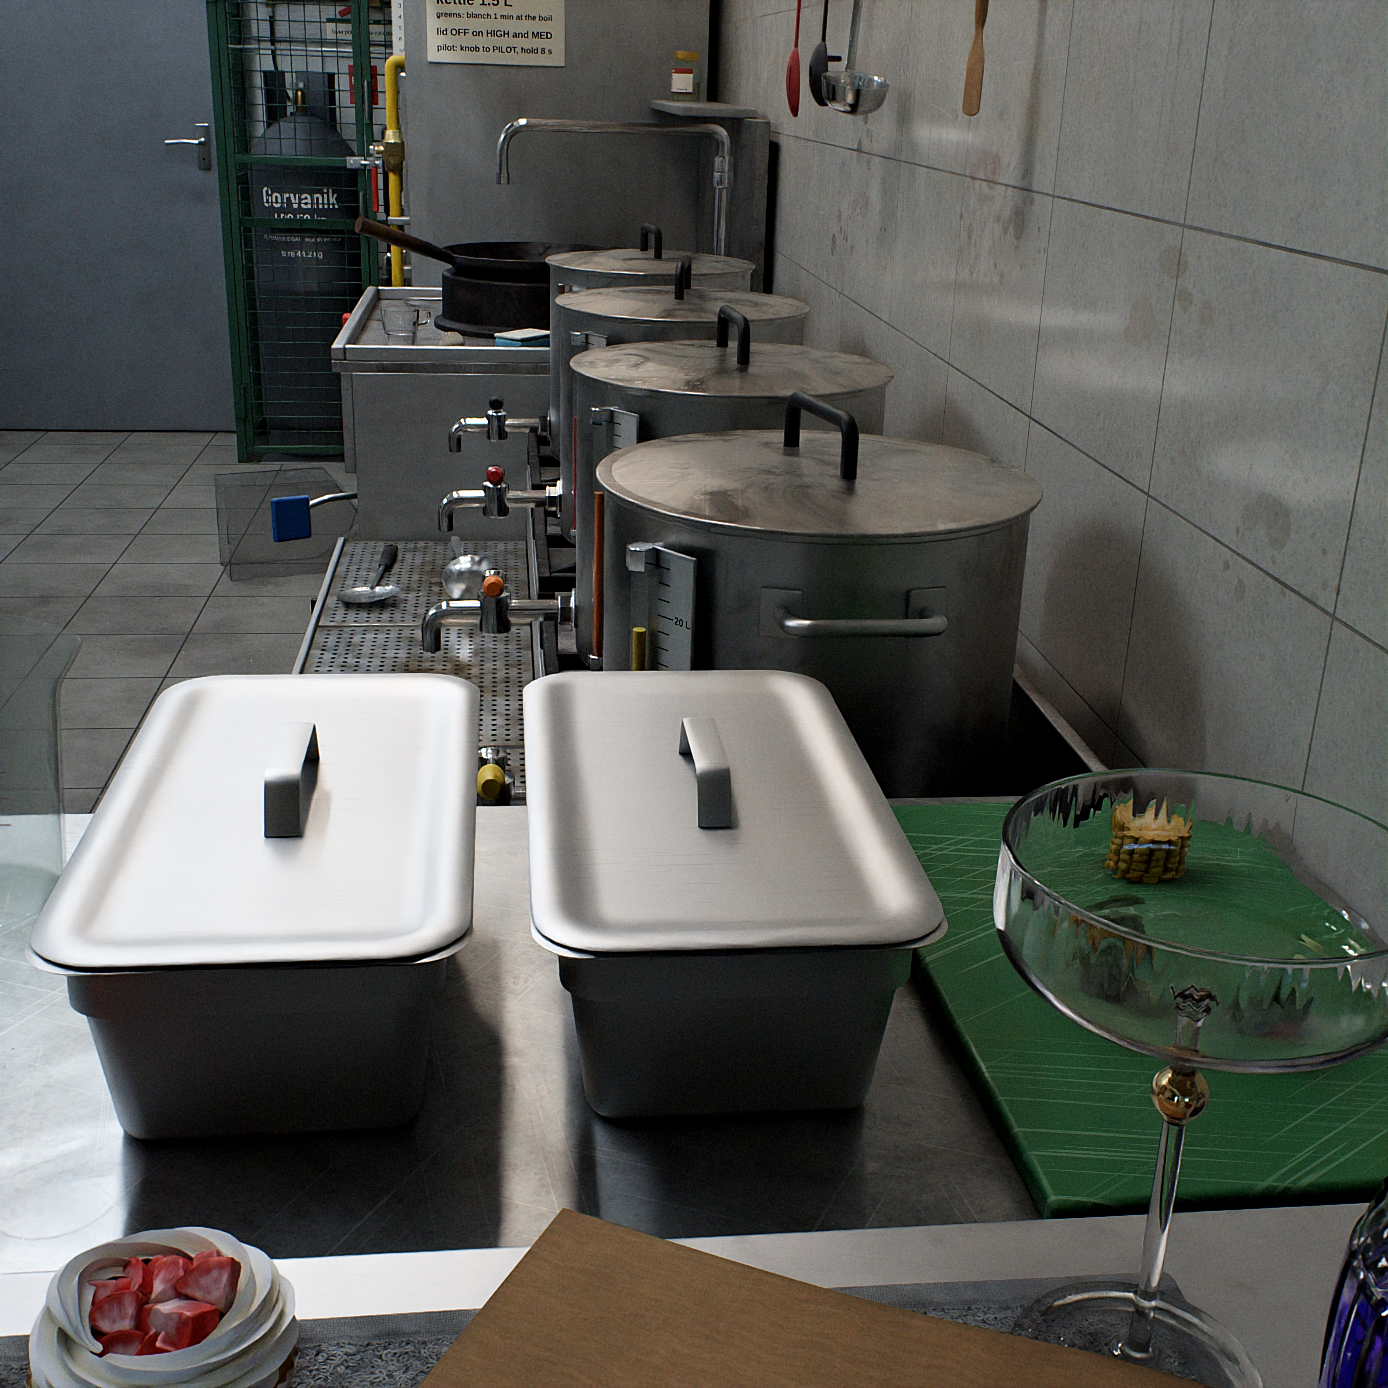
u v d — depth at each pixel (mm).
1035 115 1502
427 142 3622
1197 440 1159
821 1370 446
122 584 4243
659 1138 703
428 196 3663
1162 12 1211
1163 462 1219
